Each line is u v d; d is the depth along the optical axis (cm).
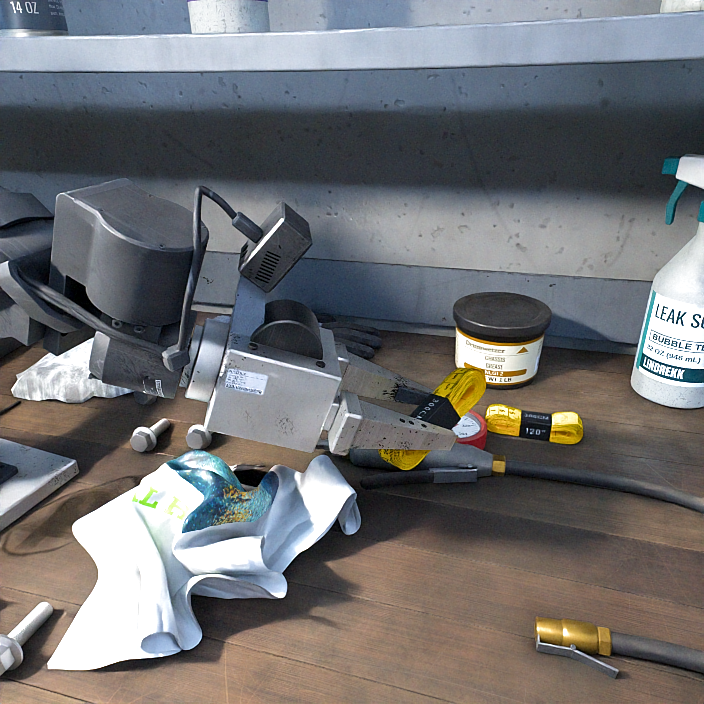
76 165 95.3
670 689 37.3
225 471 45.1
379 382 43.3
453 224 82.1
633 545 47.8
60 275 33.4
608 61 43.5
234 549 39.4
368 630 41.2
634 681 37.7
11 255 34.0
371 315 89.9
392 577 45.2
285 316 36.1
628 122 70.9
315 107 80.4
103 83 87.8
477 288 83.2
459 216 81.4
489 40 44.9
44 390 69.9
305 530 46.5
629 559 46.5
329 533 49.5
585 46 43.4
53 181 97.9
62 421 66.1
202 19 57.7
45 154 96.0
